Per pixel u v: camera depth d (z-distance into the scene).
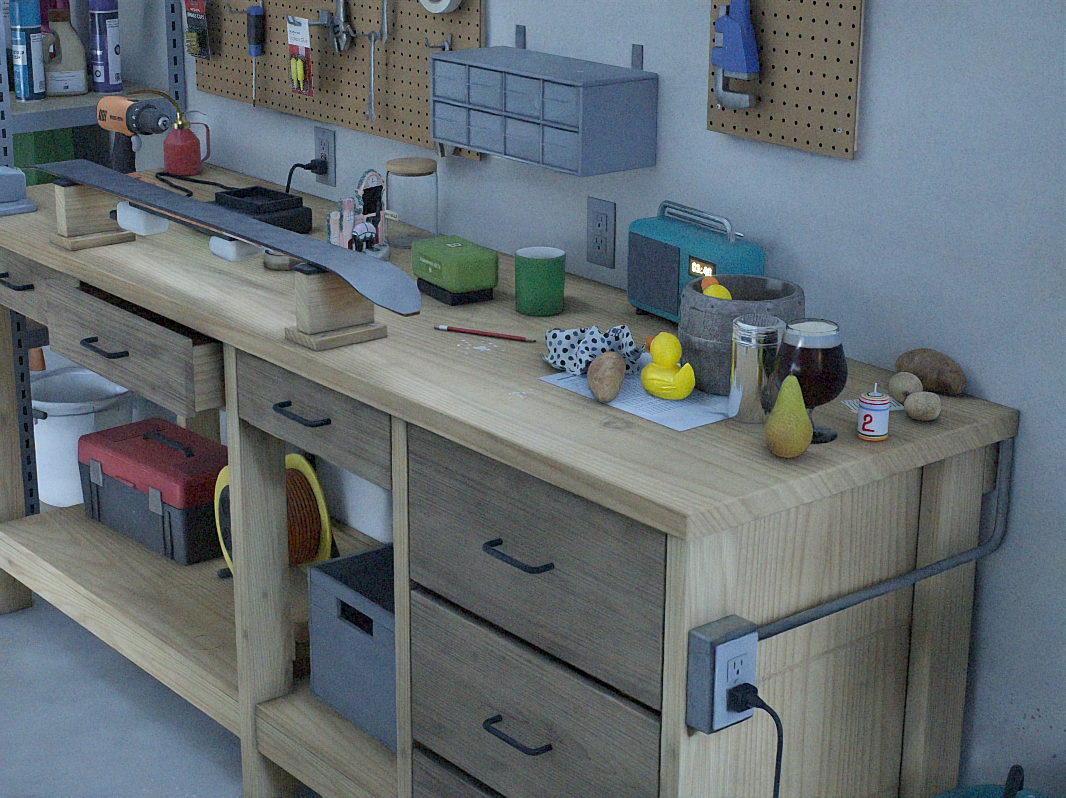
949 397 2.747
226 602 3.752
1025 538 2.737
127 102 3.741
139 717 3.747
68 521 4.142
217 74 4.164
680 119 3.119
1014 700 2.809
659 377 2.707
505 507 2.653
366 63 3.727
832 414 2.672
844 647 2.686
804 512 2.561
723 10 2.918
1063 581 2.700
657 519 2.363
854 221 2.873
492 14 3.438
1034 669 2.769
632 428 2.611
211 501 3.912
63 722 3.725
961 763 2.912
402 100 3.659
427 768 2.936
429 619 2.853
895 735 2.814
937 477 2.681
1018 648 2.785
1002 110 2.629
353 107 3.789
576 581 2.561
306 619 3.407
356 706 3.262
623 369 2.728
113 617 3.731
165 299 3.236
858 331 2.908
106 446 4.059
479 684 2.784
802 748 2.681
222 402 3.222
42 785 3.495
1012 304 2.678
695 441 2.562
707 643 2.389
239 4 4.042
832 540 2.612
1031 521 2.723
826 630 2.651
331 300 2.962
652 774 2.514
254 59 3.989
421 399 2.722
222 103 4.215
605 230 3.301
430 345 2.973
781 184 2.974
